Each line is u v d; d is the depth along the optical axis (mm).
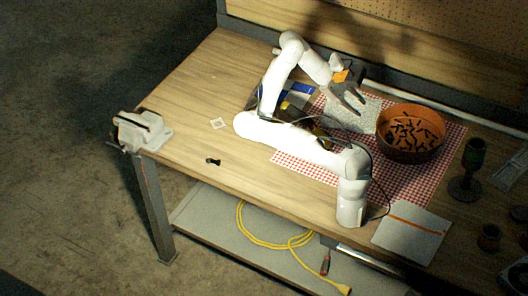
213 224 3083
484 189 2329
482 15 2265
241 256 2959
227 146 2510
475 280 2085
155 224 2986
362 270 2889
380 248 2178
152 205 2878
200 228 3070
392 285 2834
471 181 2340
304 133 2132
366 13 2511
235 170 2428
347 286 2795
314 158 2094
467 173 2260
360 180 2101
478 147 2216
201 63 2844
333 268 2900
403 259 2146
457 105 2603
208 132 2563
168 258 3182
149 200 2860
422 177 2374
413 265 2130
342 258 2934
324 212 2285
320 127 2560
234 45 2920
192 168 2441
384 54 2635
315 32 2747
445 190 2332
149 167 2743
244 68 2812
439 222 2233
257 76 2775
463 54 2442
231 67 2820
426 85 2617
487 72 2440
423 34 2476
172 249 3186
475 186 2325
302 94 2690
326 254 2951
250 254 2964
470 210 2269
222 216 3112
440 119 2476
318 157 2079
